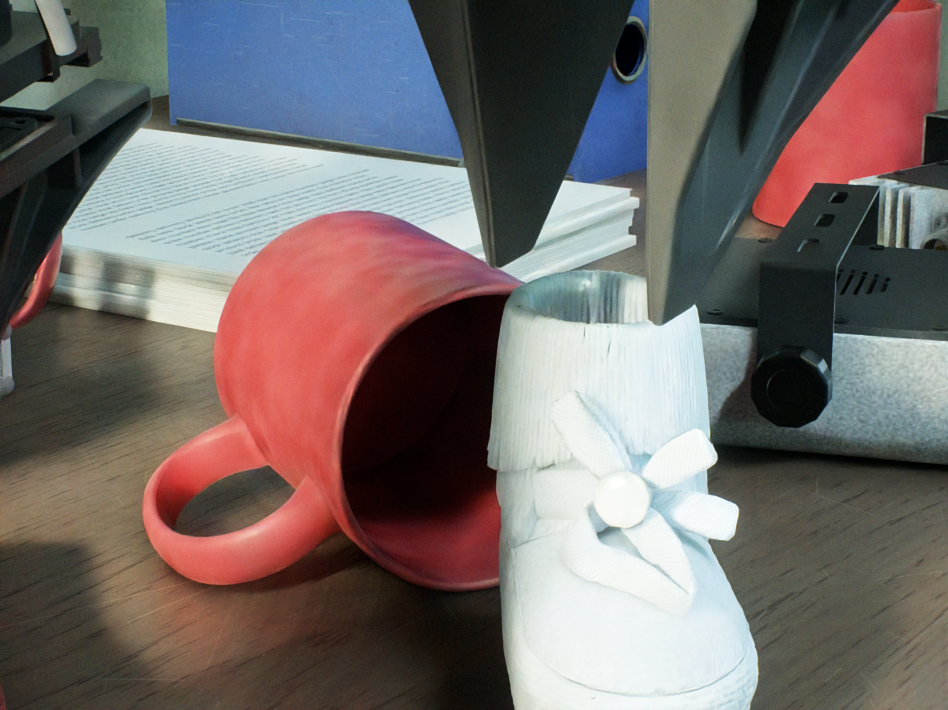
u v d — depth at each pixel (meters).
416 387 0.637
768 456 0.659
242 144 1.029
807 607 0.545
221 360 0.604
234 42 1.177
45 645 0.522
